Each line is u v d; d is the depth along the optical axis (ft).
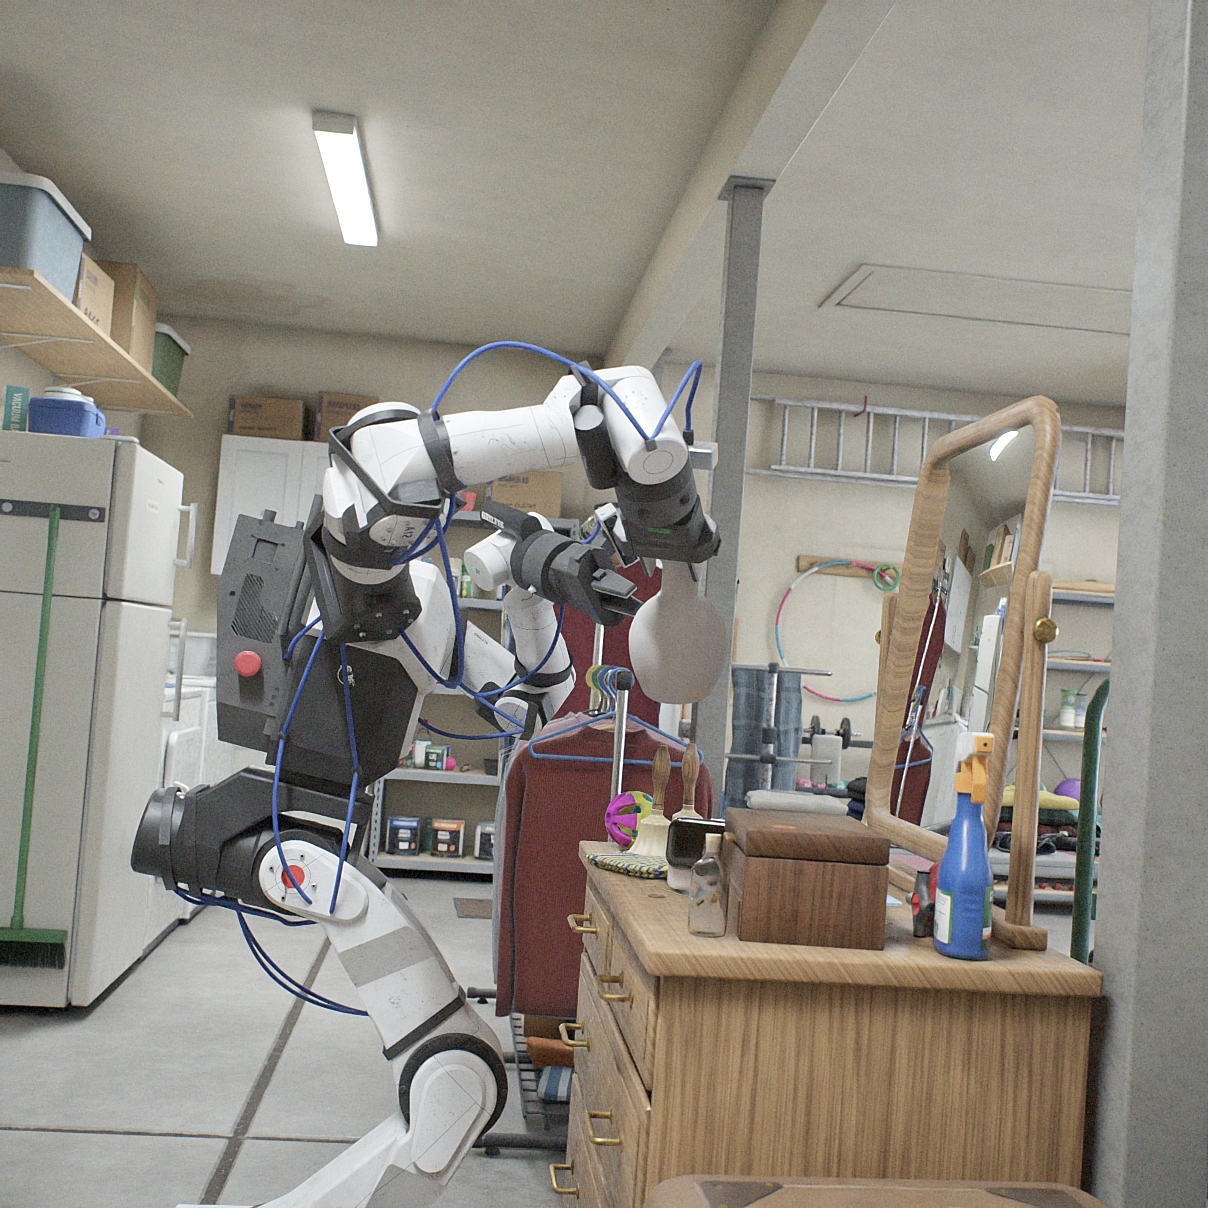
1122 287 18.441
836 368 24.424
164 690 15.630
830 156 14.602
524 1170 10.236
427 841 24.000
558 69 12.952
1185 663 4.542
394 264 19.900
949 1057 4.553
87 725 13.365
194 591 24.061
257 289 21.889
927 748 5.896
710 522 5.303
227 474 23.146
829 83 10.865
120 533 13.454
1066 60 12.013
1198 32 4.617
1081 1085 4.596
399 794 24.313
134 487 13.517
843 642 25.222
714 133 14.065
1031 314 20.052
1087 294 18.864
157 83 13.977
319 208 17.599
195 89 14.059
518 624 6.613
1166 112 4.714
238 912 6.254
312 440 24.352
